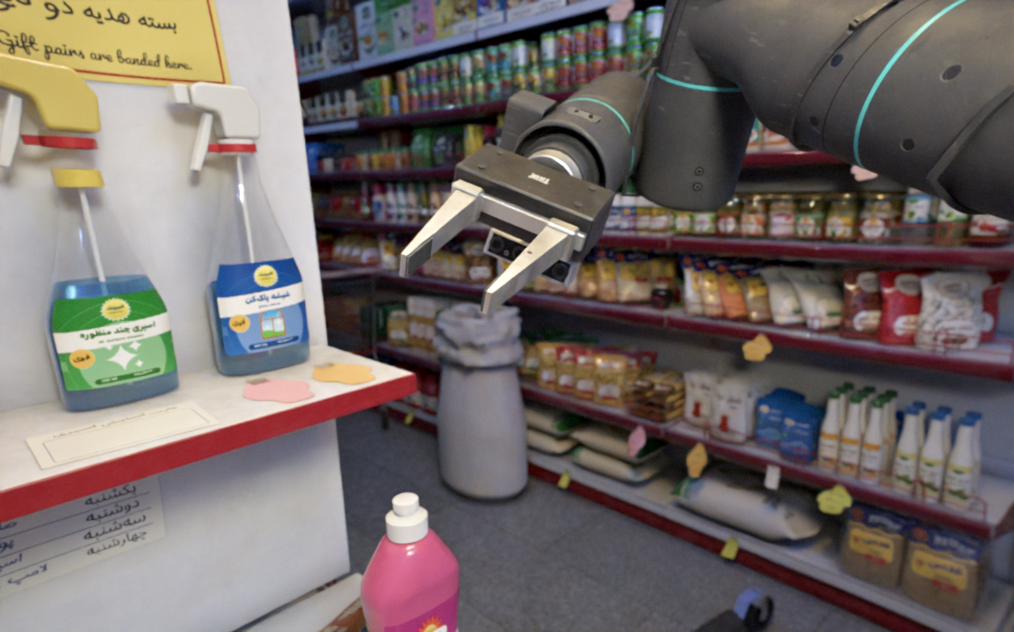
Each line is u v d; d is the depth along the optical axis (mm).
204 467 752
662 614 2179
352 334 4130
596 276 2680
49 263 622
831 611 2183
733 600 2240
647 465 2832
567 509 2856
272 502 818
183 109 678
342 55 3589
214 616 791
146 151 661
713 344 2719
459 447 2893
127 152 650
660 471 2924
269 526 821
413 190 3449
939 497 1942
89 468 489
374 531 2734
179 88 626
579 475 2910
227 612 802
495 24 2751
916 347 1901
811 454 2175
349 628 779
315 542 872
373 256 3948
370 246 3966
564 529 2699
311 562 873
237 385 668
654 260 2674
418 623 568
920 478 1947
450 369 2884
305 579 871
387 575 553
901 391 2242
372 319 3747
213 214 713
